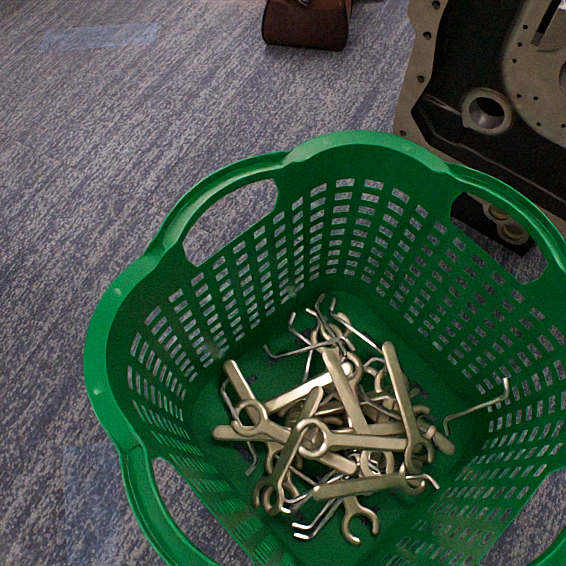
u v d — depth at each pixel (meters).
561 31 0.485
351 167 0.541
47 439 0.661
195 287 0.510
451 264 0.562
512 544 0.624
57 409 0.680
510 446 0.548
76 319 0.740
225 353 0.678
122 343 0.442
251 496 0.638
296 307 0.754
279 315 0.726
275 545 0.533
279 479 0.621
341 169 0.541
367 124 0.930
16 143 0.887
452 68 0.612
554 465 0.415
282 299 0.695
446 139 0.704
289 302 0.721
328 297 0.769
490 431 0.691
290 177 0.500
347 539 0.618
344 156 0.525
